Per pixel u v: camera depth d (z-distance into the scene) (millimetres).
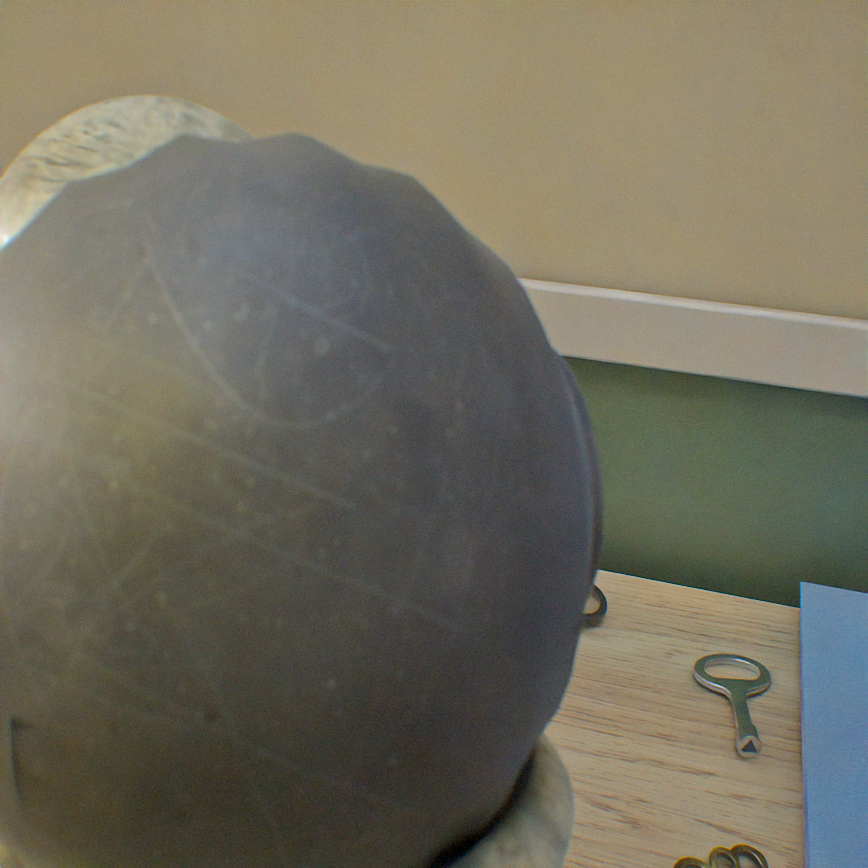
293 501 104
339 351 110
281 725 105
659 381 673
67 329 109
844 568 692
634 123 607
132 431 104
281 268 113
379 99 646
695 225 622
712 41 575
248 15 648
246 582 103
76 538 104
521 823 136
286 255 114
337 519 106
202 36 663
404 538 108
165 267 112
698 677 636
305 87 658
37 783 110
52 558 104
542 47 603
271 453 103
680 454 692
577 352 671
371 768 112
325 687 106
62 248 117
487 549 115
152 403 105
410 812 116
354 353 110
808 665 621
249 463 103
